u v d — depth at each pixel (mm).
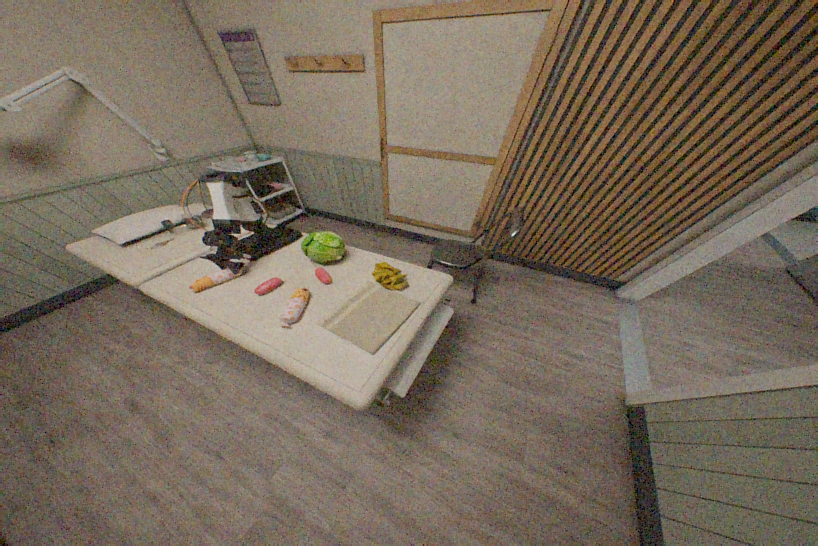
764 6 760
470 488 964
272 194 2261
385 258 1134
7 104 1073
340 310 870
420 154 1615
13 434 1108
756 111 922
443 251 1588
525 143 1344
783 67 827
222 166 2001
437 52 1171
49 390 1261
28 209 1406
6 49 1150
